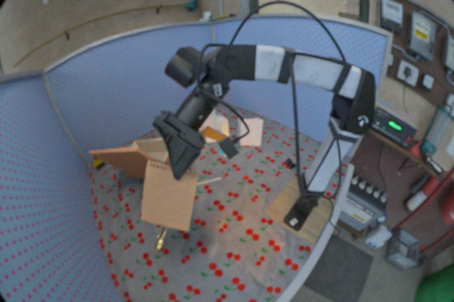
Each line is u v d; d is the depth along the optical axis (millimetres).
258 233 433
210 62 232
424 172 453
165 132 250
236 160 695
